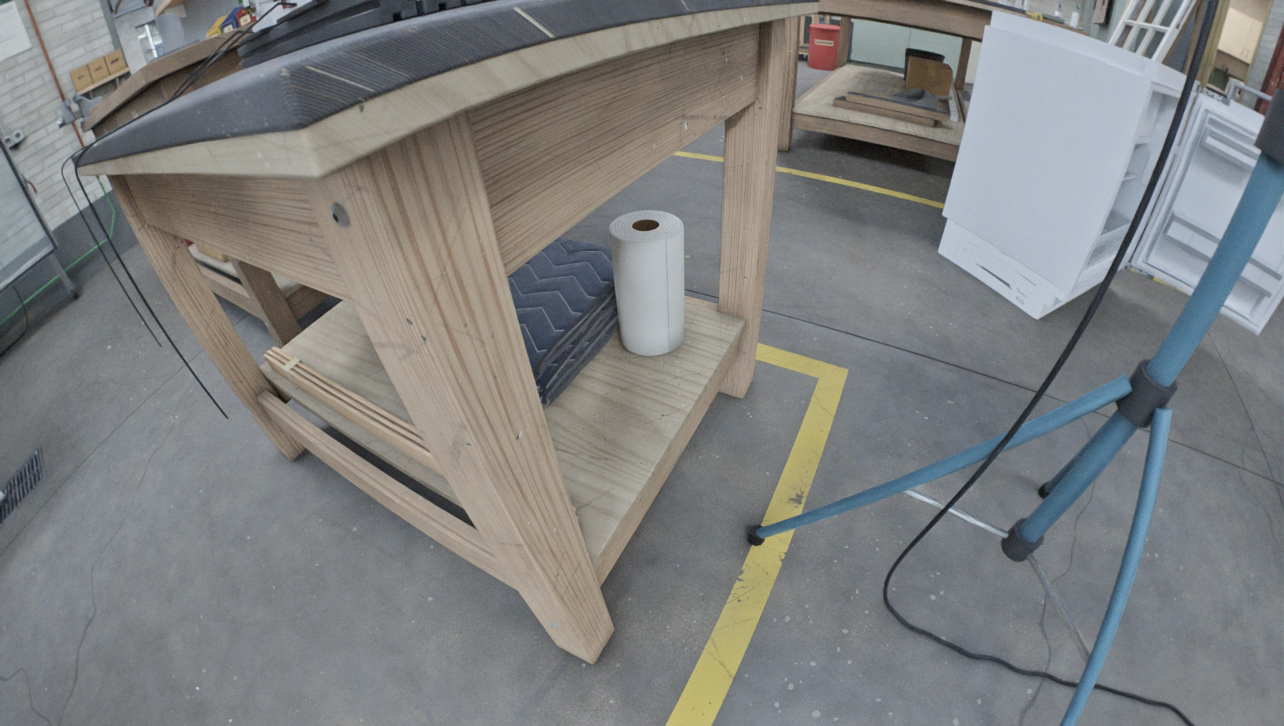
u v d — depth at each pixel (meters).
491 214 0.265
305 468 0.987
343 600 0.768
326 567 0.814
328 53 0.116
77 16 1.363
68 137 1.648
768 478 0.945
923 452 0.964
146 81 0.599
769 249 1.565
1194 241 1.041
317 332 0.991
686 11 0.295
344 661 0.686
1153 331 1.228
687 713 0.644
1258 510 0.711
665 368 0.856
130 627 0.657
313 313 1.445
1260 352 1.129
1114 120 0.836
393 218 0.206
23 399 1.224
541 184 0.323
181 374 1.262
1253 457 0.822
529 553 0.422
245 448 1.031
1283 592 0.551
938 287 1.398
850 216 1.742
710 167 2.113
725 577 0.803
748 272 0.876
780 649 0.707
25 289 1.659
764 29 0.588
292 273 0.340
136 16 5.879
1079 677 0.587
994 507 0.852
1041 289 1.227
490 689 0.671
